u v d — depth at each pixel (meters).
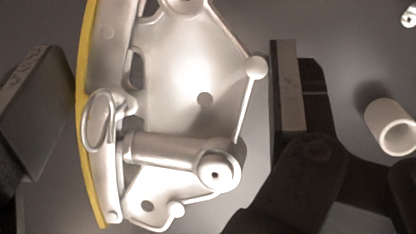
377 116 0.388
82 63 0.115
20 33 0.434
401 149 0.374
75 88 0.121
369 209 0.066
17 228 0.085
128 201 0.138
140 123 0.464
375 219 0.066
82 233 0.549
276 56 0.094
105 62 0.115
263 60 0.106
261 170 0.471
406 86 0.408
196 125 0.120
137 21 0.111
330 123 0.082
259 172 0.472
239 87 0.113
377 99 0.415
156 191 0.134
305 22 0.393
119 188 0.139
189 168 0.120
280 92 0.084
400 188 0.063
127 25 0.109
